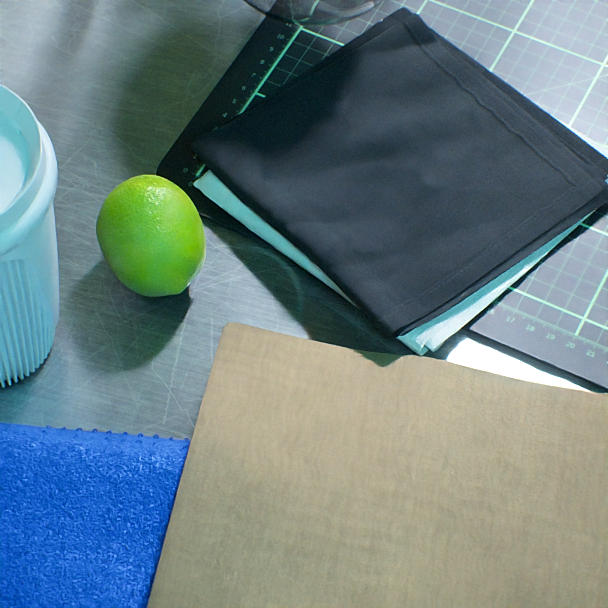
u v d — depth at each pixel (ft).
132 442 2.228
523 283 2.466
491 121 2.603
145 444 2.226
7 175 2.067
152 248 2.349
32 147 2.080
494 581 2.182
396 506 2.193
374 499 2.195
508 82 2.686
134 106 2.671
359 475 2.216
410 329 2.368
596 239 2.511
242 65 2.706
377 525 2.172
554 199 2.518
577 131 2.621
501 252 2.462
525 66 2.705
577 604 2.175
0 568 2.140
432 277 2.436
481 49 2.726
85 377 2.386
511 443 2.305
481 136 2.586
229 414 2.243
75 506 2.184
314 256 2.418
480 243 2.471
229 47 2.742
